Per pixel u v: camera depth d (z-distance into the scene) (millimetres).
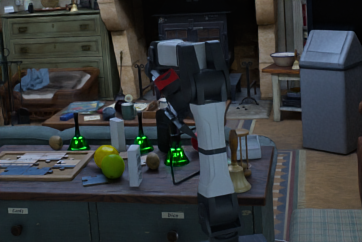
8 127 2433
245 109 5814
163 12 6369
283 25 6581
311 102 4558
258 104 5981
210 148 1333
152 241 1730
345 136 4417
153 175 1842
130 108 4034
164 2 6845
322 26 5572
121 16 6103
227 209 1337
